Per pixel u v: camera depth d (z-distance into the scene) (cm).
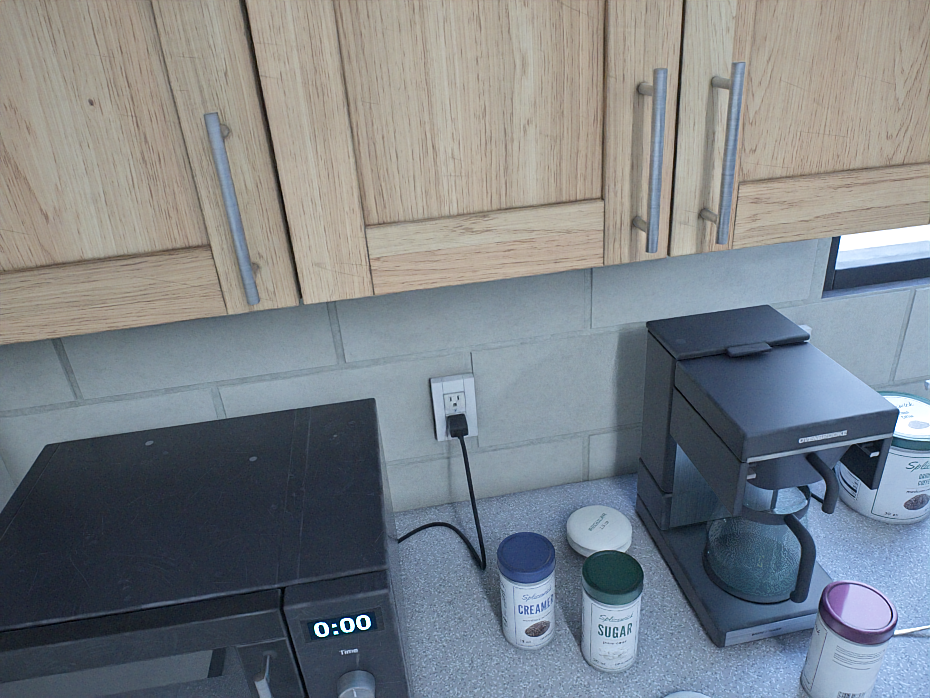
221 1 53.7
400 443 115.7
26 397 101.2
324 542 75.1
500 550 90.9
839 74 65.2
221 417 108.3
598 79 61.9
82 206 59.8
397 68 58.8
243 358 104.0
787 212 70.2
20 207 59.0
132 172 59.2
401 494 120.6
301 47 56.2
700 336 94.8
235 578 71.2
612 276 107.7
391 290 67.2
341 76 57.7
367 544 74.4
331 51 56.7
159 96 56.8
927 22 64.2
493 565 108.7
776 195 69.1
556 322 109.9
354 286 66.4
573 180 65.9
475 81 60.3
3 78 54.3
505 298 106.4
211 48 55.1
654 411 101.9
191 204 61.2
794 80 64.8
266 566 72.4
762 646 91.4
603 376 116.0
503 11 58.1
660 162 61.0
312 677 72.6
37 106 55.6
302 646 70.2
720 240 65.6
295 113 58.4
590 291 108.6
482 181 64.5
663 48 60.8
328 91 58.0
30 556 76.2
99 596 70.1
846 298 117.1
